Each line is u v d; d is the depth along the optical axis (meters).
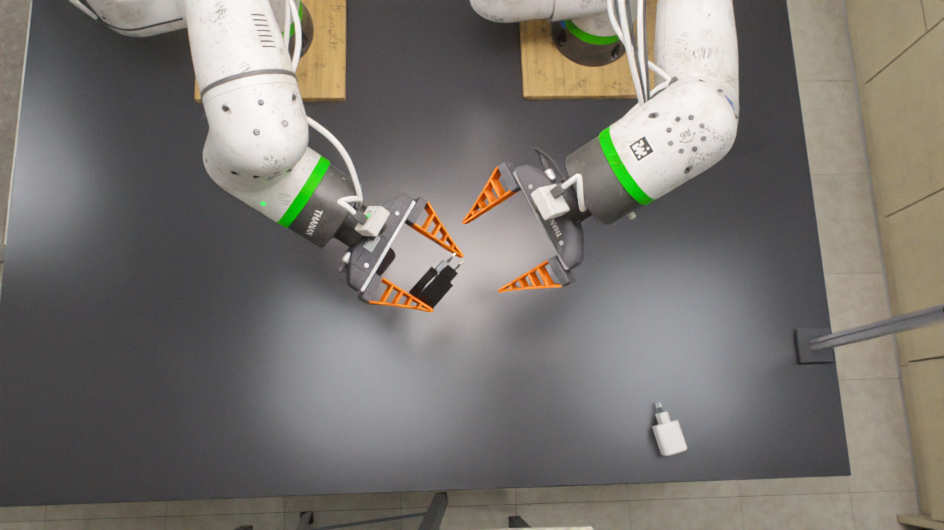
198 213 1.362
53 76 1.407
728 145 0.858
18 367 1.288
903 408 2.119
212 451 1.272
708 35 0.934
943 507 1.861
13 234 1.338
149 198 1.364
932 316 1.014
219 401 1.291
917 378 1.953
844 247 2.219
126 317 1.315
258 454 1.274
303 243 1.358
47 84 1.403
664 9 0.954
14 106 2.197
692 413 1.323
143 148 1.384
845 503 2.056
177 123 1.398
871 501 2.060
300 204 0.953
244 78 0.805
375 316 1.335
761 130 1.449
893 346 2.159
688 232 1.397
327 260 1.354
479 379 1.319
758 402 1.333
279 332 1.321
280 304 1.332
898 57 2.009
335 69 1.416
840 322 2.168
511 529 1.298
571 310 1.354
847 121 2.309
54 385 1.284
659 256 1.384
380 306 1.340
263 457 1.274
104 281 1.327
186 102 1.407
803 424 1.328
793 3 2.391
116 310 1.317
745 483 2.055
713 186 1.419
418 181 1.394
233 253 1.348
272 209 0.959
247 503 1.985
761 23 1.500
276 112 0.815
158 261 1.339
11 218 1.344
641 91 0.930
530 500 2.020
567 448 1.300
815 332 1.353
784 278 1.385
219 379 1.299
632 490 2.038
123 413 1.279
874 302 2.186
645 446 1.307
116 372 1.293
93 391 1.285
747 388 1.337
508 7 1.225
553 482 1.287
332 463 1.277
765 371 1.346
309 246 1.358
